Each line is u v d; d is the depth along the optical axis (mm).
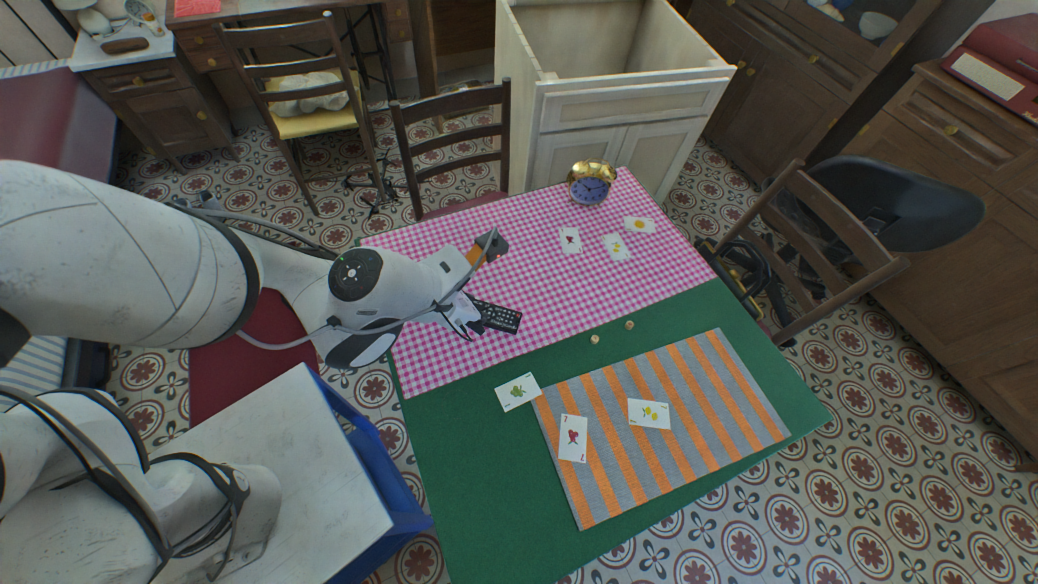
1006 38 1168
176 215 290
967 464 1474
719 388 798
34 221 209
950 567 1288
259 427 759
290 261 483
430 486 675
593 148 1370
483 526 648
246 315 337
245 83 1356
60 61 1606
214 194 1963
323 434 760
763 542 1298
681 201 2141
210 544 566
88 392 436
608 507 670
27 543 339
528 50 1228
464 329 635
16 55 1625
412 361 792
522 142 1462
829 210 980
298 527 676
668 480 699
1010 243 1280
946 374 1675
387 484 1194
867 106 1671
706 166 2312
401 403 747
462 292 718
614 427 743
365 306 462
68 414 390
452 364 794
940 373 1675
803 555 1284
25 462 312
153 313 268
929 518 1365
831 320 1787
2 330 205
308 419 773
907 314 1619
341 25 2040
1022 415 1382
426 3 1701
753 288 974
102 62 1491
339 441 755
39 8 1547
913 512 1373
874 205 1113
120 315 253
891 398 1600
